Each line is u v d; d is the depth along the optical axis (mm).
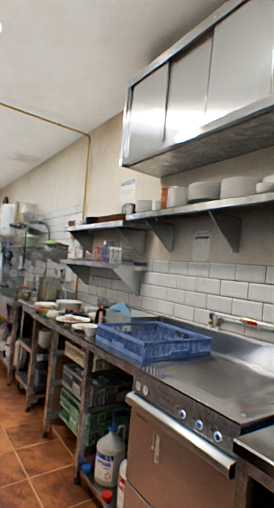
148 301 2615
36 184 5343
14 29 2257
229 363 1741
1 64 2670
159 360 1664
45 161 5050
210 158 2079
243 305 1878
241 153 1954
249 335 1833
